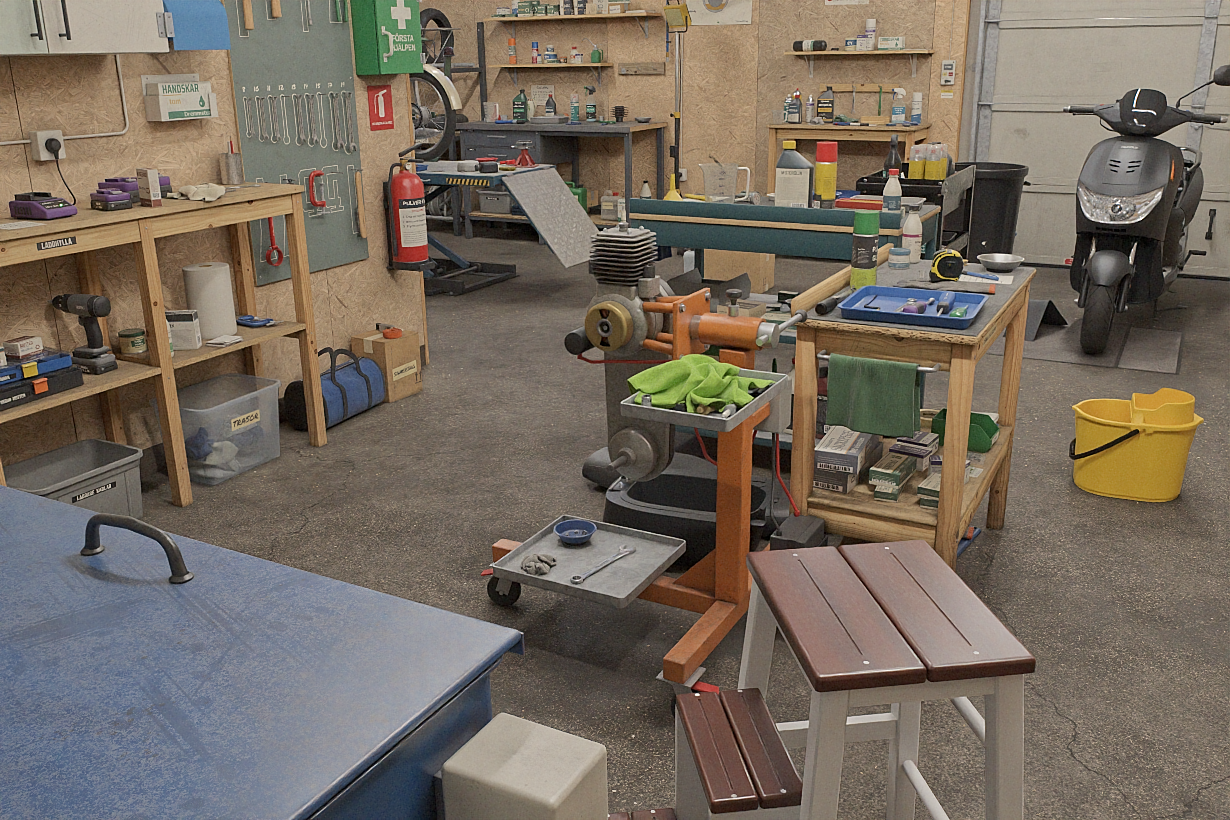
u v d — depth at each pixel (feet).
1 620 2.852
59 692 2.520
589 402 14.493
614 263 7.525
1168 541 10.144
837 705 4.406
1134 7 20.723
